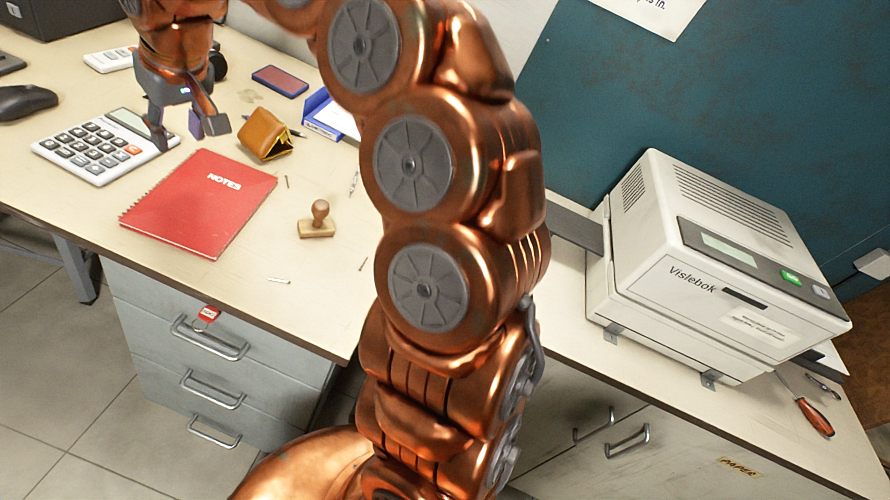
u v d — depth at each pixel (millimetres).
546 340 791
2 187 608
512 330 265
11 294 1203
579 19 873
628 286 773
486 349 249
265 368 772
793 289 701
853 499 811
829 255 1044
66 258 1131
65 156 651
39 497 954
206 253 630
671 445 886
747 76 855
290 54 1107
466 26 226
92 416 1078
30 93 693
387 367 286
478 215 228
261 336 699
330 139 927
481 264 221
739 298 721
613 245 880
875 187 921
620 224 891
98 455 1032
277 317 613
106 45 889
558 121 1021
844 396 974
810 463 806
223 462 1103
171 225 642
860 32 768
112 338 1211
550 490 1185
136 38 939
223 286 617
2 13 807
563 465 1072
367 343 291
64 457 1010
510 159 228
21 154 653
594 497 1136
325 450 567
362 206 822
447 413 270
